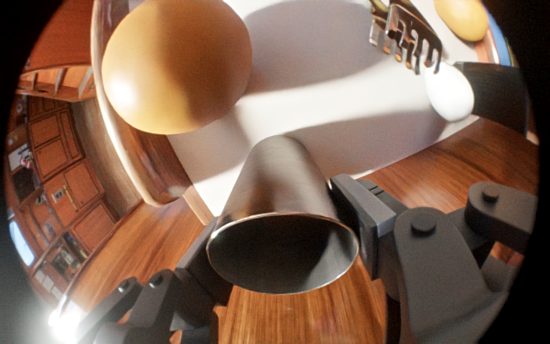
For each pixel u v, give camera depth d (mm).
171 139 103
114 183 1226
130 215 306
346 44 72
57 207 469
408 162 99
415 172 86
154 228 176
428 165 83
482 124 59
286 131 100
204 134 101
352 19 62
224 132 101
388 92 83
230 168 112
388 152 103
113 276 92
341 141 101
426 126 90
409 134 95
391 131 95
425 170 81
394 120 91
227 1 59
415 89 78
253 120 97
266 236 79
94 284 74
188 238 129
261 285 52
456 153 69
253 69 83
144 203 349
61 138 603
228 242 57
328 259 54
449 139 87
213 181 117
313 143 103
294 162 56
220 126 99
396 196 80
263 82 87
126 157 67
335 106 91
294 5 61
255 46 76
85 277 85
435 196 60
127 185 1222
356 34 67
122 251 142
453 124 83
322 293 53
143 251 129
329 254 55
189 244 120
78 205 805
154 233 162
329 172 111
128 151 67
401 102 85
